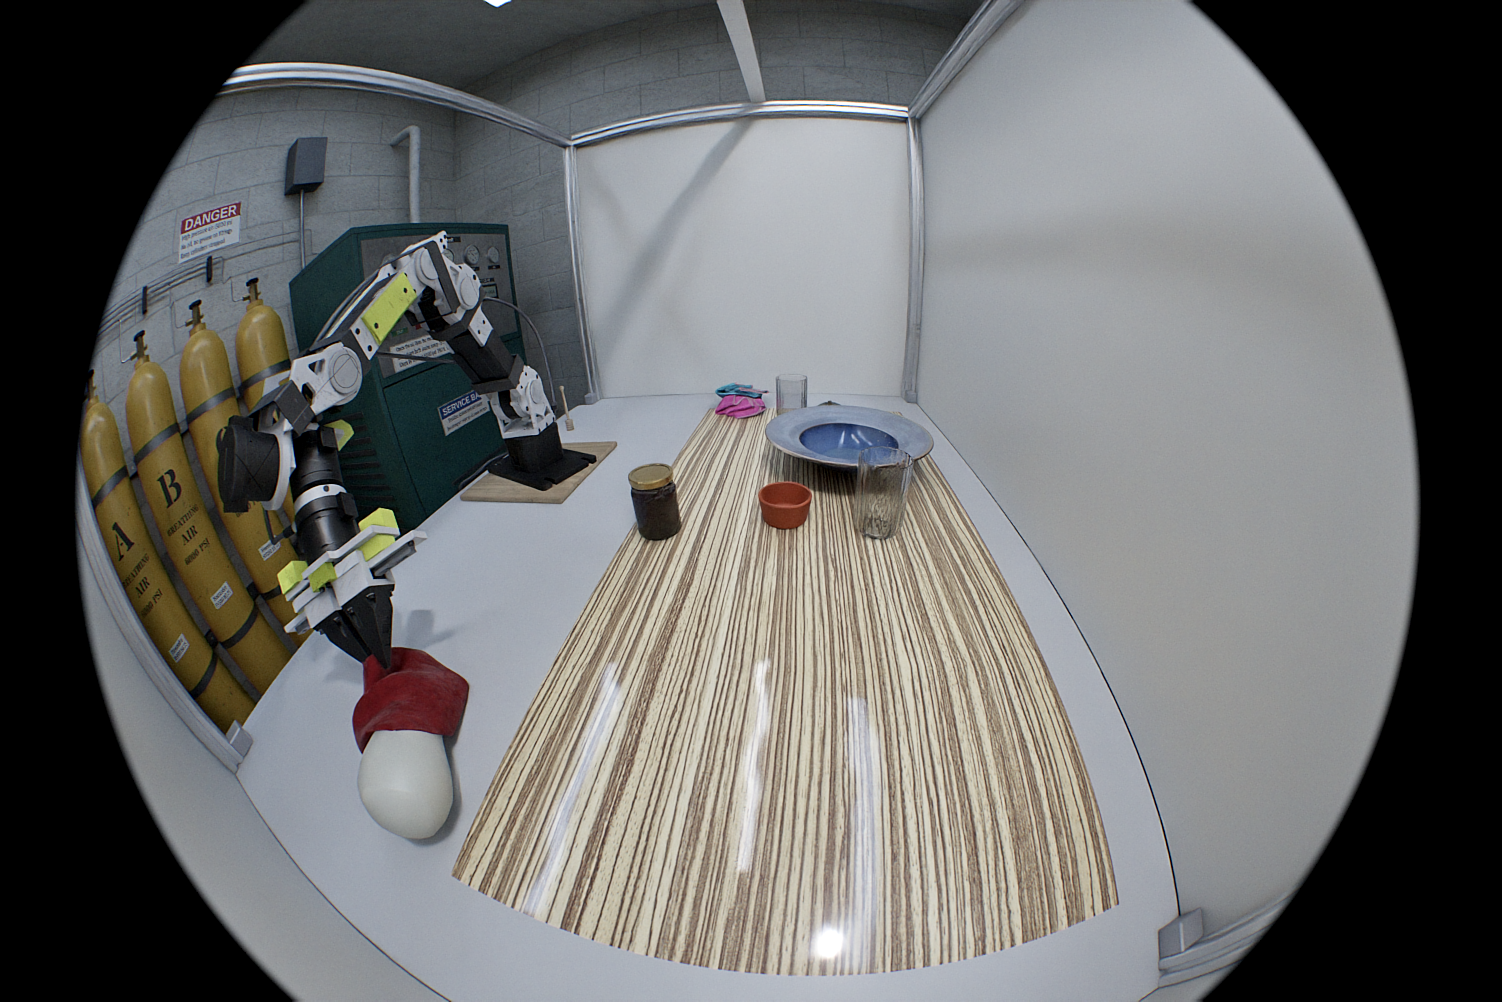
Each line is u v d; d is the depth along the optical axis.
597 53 1.133
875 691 0.305
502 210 1.648
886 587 0.413
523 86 1.215
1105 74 0.113
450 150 1.372
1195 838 0.087
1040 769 0.215
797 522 0.512
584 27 0.981
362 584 0.220
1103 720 0.232
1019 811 0.192
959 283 0.635
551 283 1.879
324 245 0.866
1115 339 0.262
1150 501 0.234
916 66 1.068
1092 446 0.319
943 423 0.792
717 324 1.003
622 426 0.901
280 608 0.768
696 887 0.177
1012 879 0.150
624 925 0.150
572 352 2.083
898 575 0.429
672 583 0.435
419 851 0.159
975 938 0.121
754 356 1.037
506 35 0.821
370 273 0.803
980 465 0.612
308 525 0.204
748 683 0.321
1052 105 0.217
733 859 0.195
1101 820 0.160
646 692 0.314
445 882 0.145
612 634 0.371
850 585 0.420
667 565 0.462
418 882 0.136
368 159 0.871
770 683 0.320
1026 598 0.376
